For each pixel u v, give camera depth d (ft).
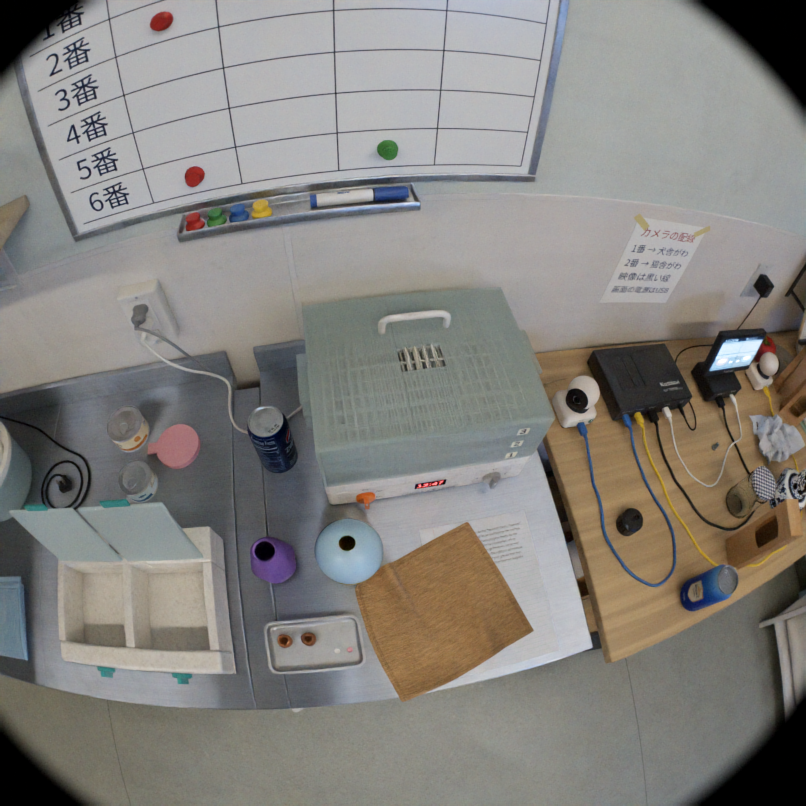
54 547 1.721
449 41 1.291
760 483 2.197
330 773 3.565
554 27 1.224
